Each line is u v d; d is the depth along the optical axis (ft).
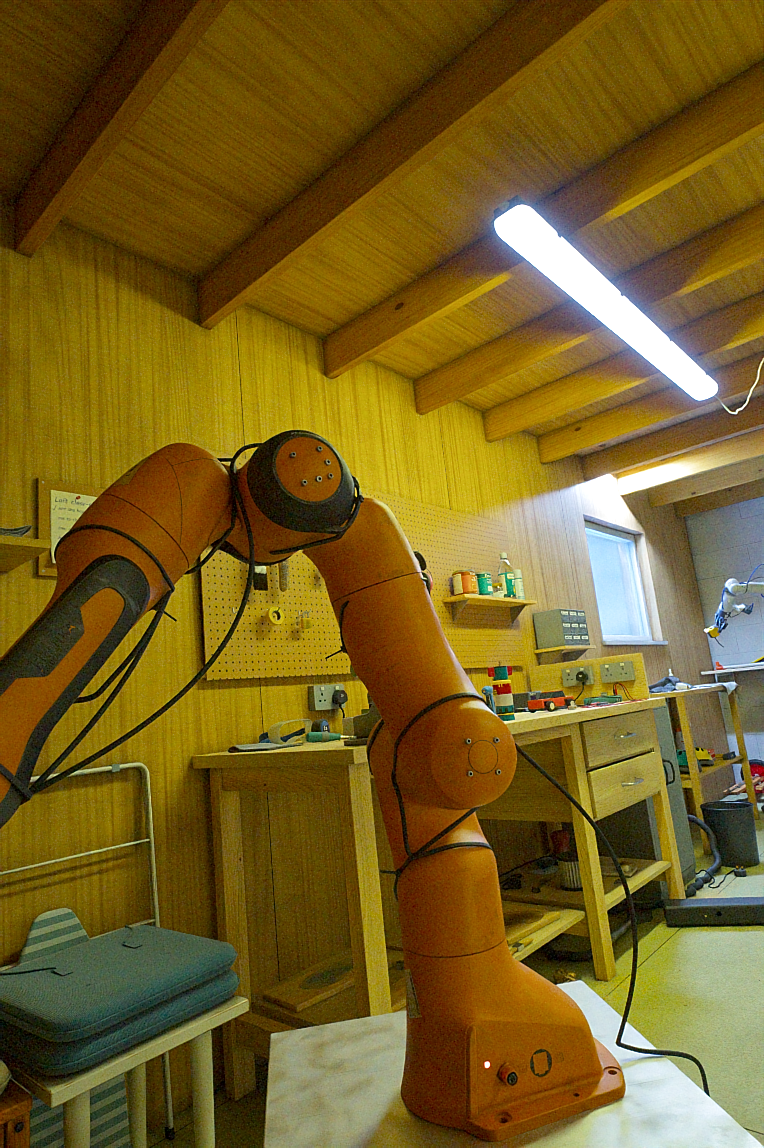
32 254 6.272
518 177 6.682
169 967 4.191
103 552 1.896
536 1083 2.102
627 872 8.900
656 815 9.540
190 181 6.319
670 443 13.708
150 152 5.957
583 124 6.130
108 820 5.808
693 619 18.597
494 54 5.089
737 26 5.347
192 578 6.925
